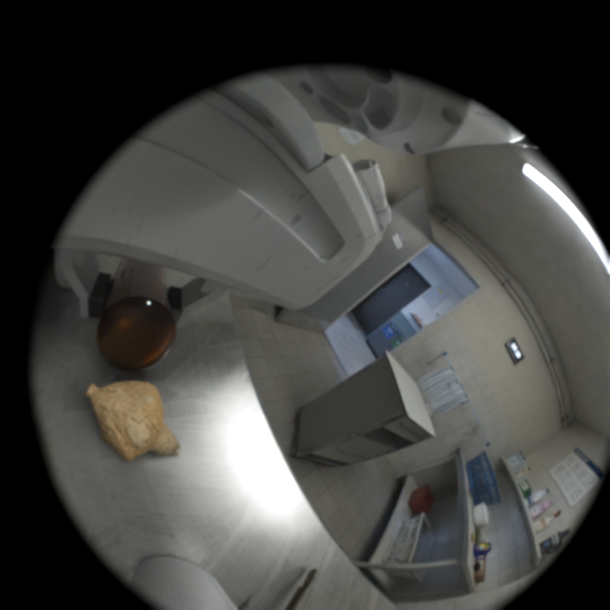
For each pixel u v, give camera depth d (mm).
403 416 654
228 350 112
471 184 614
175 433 60
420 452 1725
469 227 1173
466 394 1192
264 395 1236
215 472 65
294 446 1131
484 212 775
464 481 924
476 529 552
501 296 1148
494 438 1217
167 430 50
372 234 71
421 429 774
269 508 71
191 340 92
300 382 1613
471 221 1058
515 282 1010
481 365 1352
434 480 1591
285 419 1254
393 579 601
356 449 932
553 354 778
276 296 89
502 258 1014
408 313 3683
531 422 943
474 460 1251
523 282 897
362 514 1163
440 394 1330
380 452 992
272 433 104
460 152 371
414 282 3615
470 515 623
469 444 1391
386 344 3635
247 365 119
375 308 4248
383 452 996
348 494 1218
